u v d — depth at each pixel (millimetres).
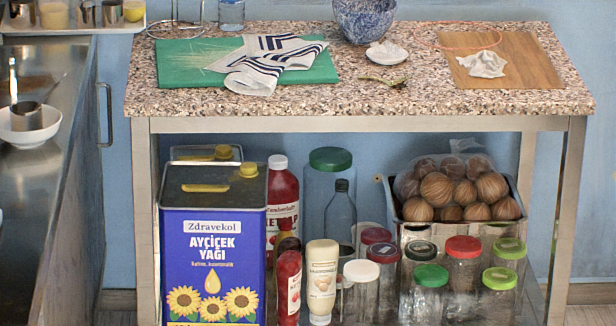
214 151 3472
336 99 2987
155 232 3586
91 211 3347
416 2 3497
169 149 3627
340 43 3280
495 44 3286
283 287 3188
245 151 3642
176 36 3299
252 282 3184
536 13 3527
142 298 3156
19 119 2681
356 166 3678
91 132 3360
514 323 3343
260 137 3628
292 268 3168
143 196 3049
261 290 3196
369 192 3712
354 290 3466
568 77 3127
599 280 3869
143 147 3000
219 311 3215
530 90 3055
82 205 3129
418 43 3291
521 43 3303
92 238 3366
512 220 3378
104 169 3640
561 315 3240
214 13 3479
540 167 3711
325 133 3633
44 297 2435
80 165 3091
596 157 3708
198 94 2996
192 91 3010
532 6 3518
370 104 2976
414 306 3404
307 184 3692
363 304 3408
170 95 2988
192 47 3203
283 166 3448
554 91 3053
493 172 3416
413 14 3510
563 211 3124
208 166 3305
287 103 2966
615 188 3750
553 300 3221
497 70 3110
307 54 3133
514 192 3511
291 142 3639
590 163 3714
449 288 3457
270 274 3526
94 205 3428
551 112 3007
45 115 2766
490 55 3142
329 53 3222
